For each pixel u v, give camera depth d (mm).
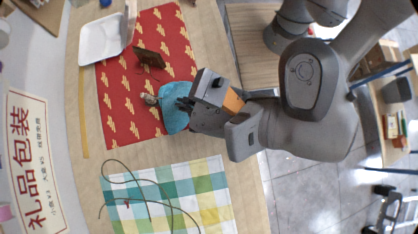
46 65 521
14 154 331
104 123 606
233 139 287
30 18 411
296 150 275
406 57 1537
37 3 399
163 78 623
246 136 295
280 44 671
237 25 744
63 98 618
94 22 617
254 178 587
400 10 147
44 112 492
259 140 312
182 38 640
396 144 1145
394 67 912
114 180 584
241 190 583
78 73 628
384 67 1157
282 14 551
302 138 260
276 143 298
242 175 588
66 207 496
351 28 262
